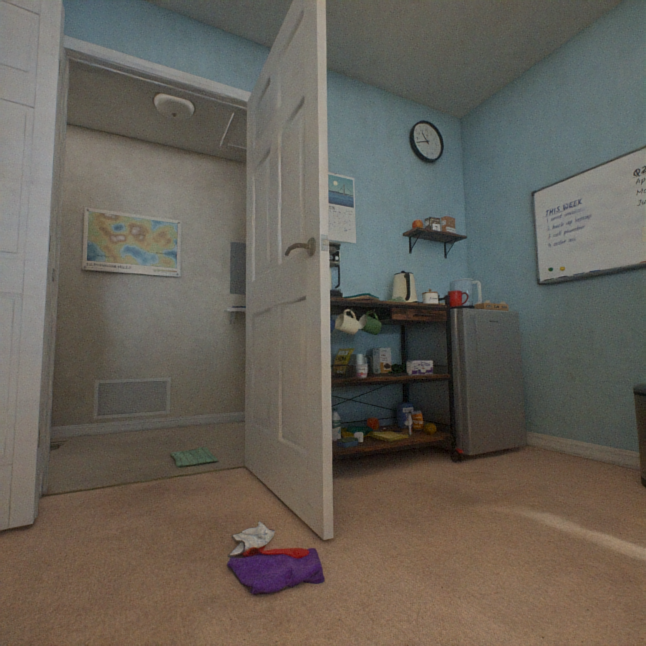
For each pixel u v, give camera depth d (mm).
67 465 2055
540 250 2339
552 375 2263
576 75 2190
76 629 813
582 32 2168
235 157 3514
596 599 890
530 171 2429
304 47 1415
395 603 885
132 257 3075
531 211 2415
